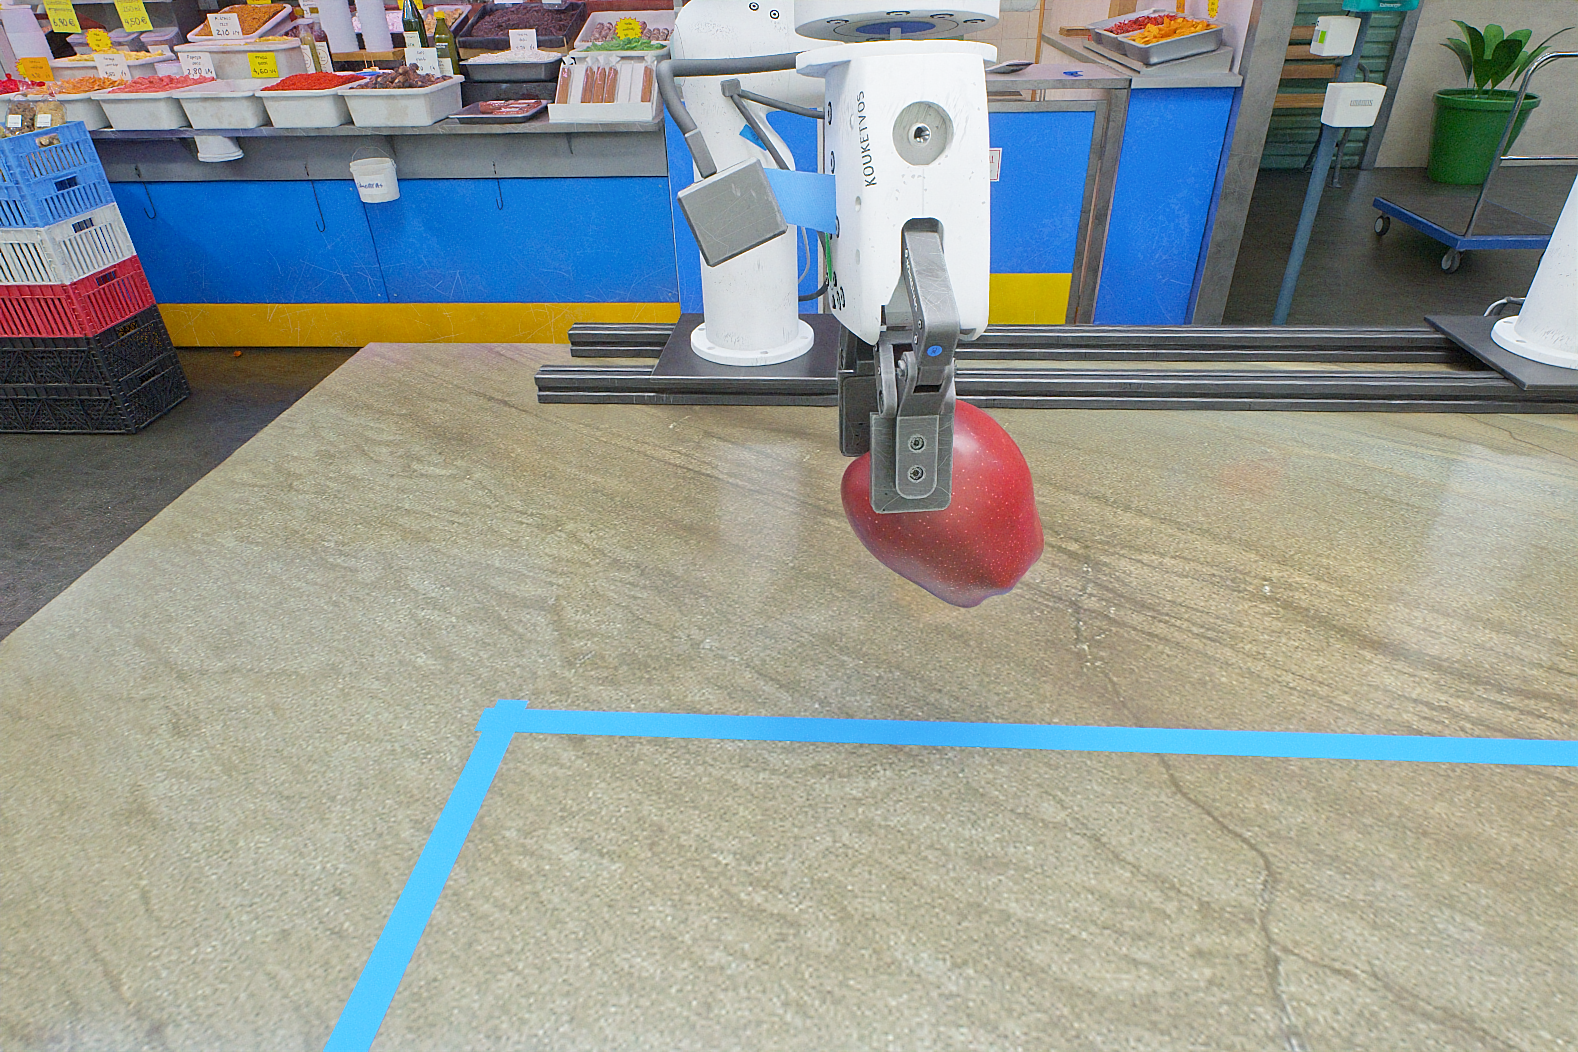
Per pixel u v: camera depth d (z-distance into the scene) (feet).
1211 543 2.242
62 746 1.749
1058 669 1.870
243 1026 1.284
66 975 1.354
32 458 9.113
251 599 2.135
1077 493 2.456
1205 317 10.203
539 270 10.708
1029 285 10.301
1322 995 1.287
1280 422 2.783
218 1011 1.303
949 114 1.021
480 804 1.606
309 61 10.485
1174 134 9.417
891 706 1.790
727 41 2.484
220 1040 1.268
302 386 10.482
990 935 1.375
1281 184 17.703
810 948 1.364
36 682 1.906
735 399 2.955
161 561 2.277
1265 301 12.161
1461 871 1.450
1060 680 1.842
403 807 1.606
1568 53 11.265
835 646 1.946
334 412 2.994
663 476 2.585
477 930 1.401
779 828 1.550
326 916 1.427
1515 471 2.503
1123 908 1.408
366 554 2.283
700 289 10.431
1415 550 2.197
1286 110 18.218
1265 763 1.647
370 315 11.134
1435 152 17.428
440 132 9.639
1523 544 2.208
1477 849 1.484
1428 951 1.338
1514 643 1.906
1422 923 1.376
